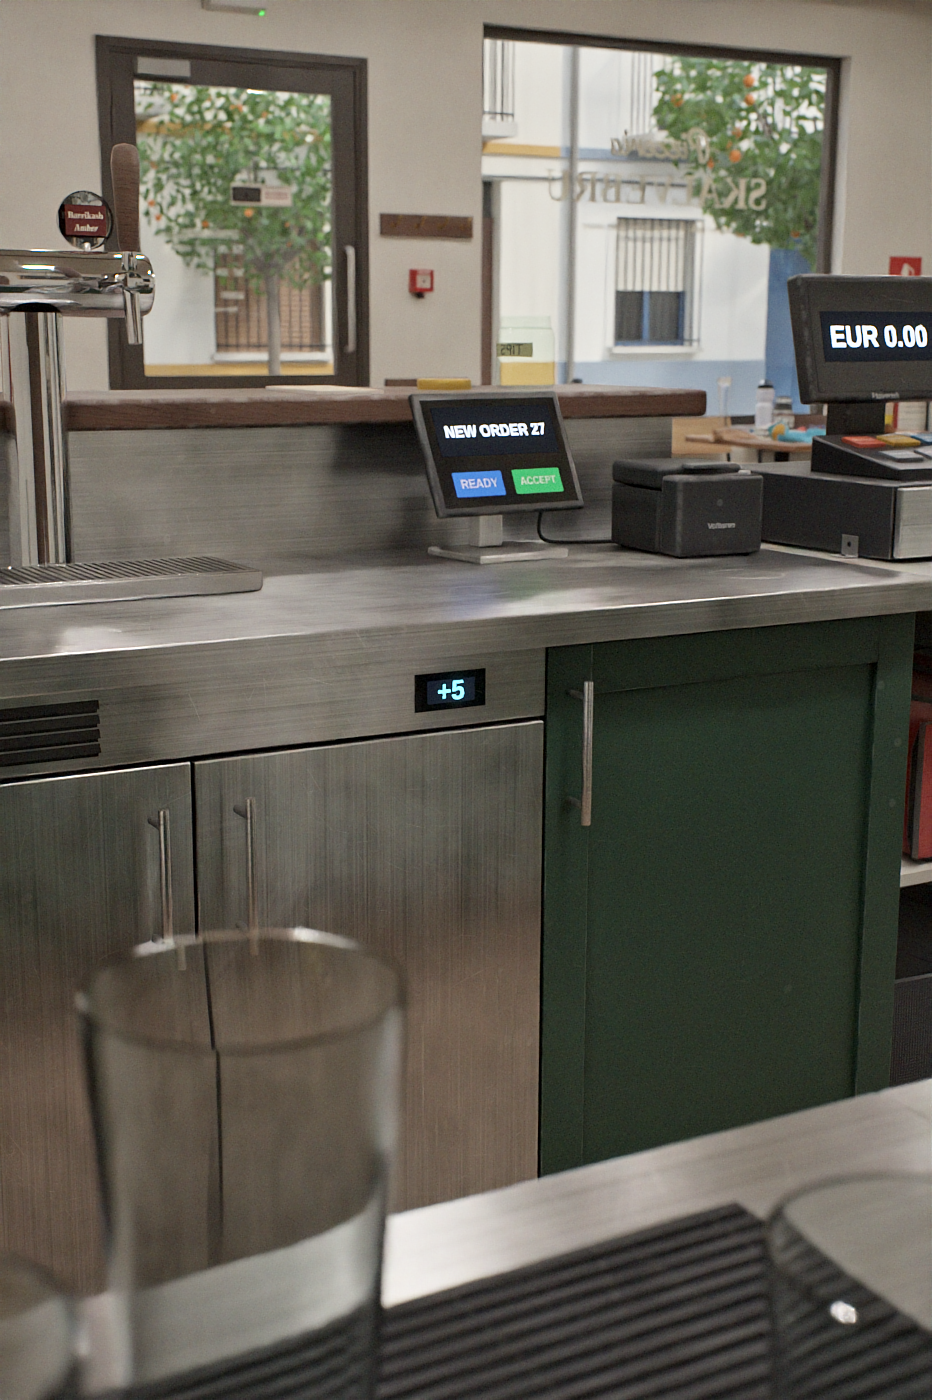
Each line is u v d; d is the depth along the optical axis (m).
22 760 1.774
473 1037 2.101
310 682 1.915
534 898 2.107
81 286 2.189
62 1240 1.893
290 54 7.128
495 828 2.062
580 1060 2.185
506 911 2.091
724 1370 0.544
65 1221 1.890
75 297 2.191
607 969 2.189
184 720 1.853
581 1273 0.597
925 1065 2.566
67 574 2.130
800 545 2.599
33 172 6.743
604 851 2.154
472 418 2.455
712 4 8.042
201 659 1.820
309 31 7.162
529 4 7.607
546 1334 0.561
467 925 2.068
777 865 2.292
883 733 2.327
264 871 1.928
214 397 2.357
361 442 2.519
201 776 1.871
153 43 6.860
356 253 7.436
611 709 2.121
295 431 2.467
